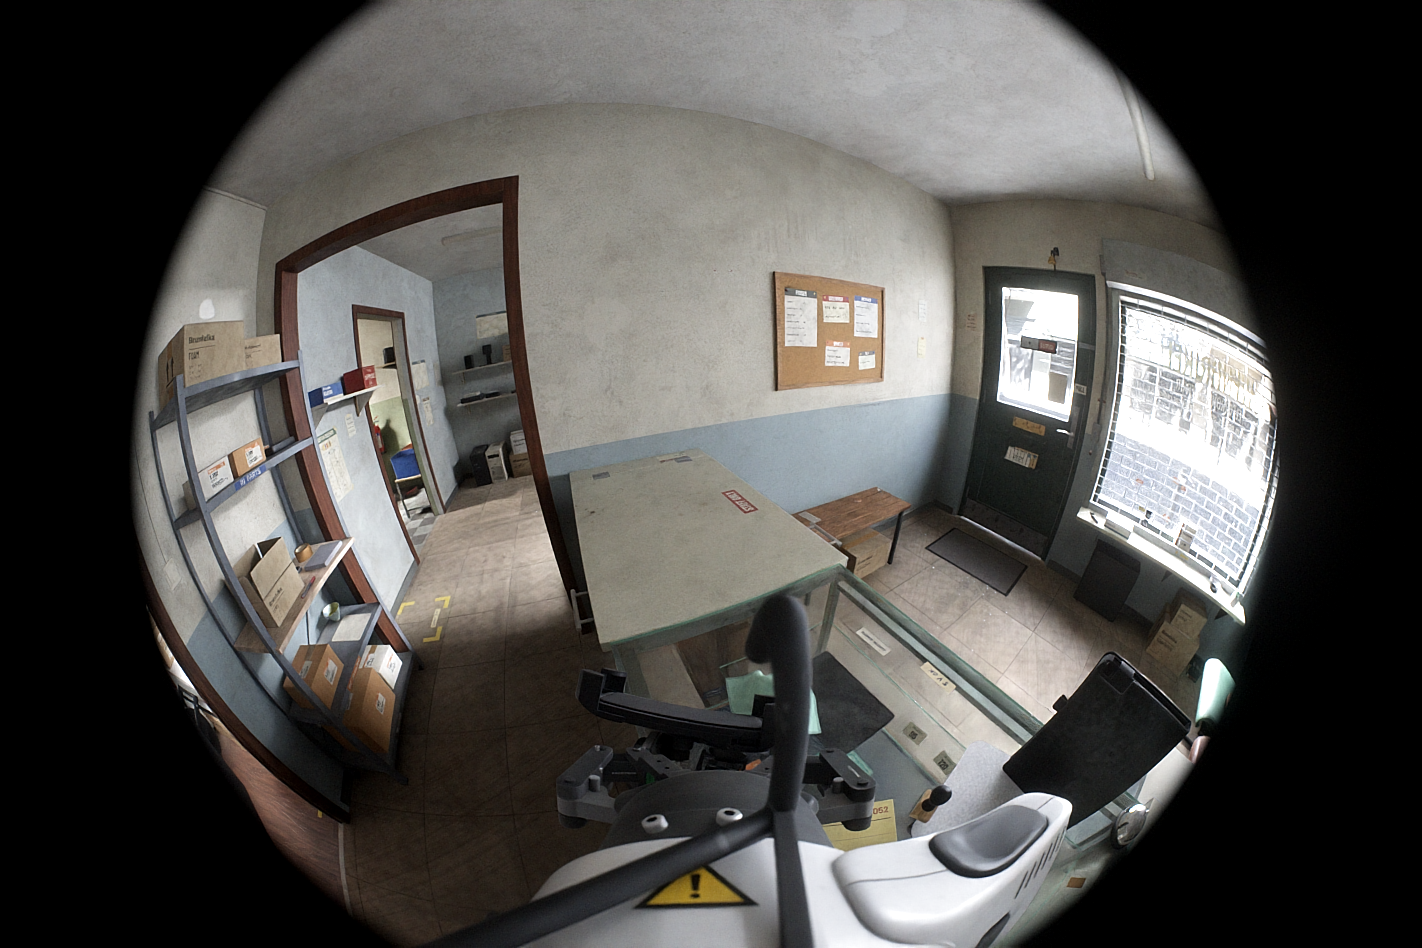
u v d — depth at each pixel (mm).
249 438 591
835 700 609
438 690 1249
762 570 809
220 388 288
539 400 1329
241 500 515
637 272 1309
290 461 845
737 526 1003
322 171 458
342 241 711
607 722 1250
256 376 473
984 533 2292
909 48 432
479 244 2460
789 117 1129
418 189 793
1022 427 1905
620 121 1011
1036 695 934
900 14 270
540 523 2953
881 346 1936
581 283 1239
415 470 2959
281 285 575
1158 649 556
